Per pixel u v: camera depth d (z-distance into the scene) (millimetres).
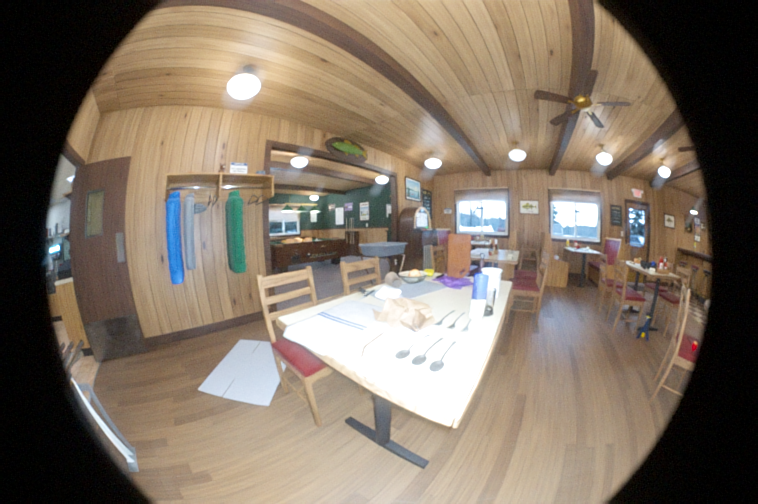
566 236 3769
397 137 3250
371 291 1108
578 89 833
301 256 5217
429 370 453
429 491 491
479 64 1221
